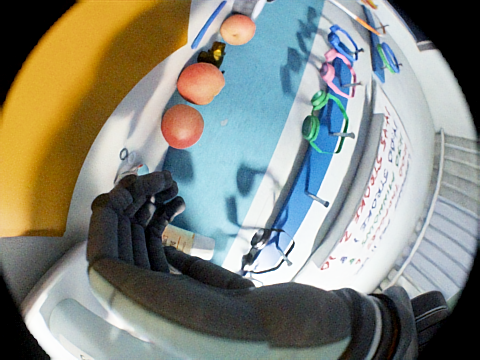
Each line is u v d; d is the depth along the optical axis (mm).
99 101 60
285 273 462
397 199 436
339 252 452
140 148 176
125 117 113
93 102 54
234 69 259
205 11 89
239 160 328
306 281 479
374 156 291
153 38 64
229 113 293
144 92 121
